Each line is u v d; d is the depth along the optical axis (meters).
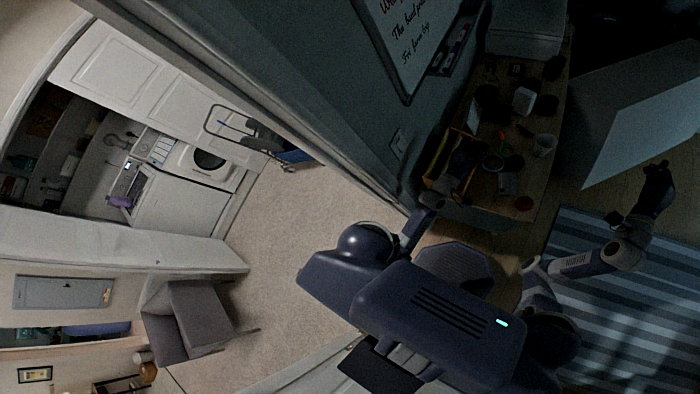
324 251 0.491
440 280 0.254
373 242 0.468
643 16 0.947
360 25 0.351
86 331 2.295
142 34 0.165
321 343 1.699
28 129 1.087
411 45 0.491
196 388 2.034
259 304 2.041
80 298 1.273
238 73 0.238
